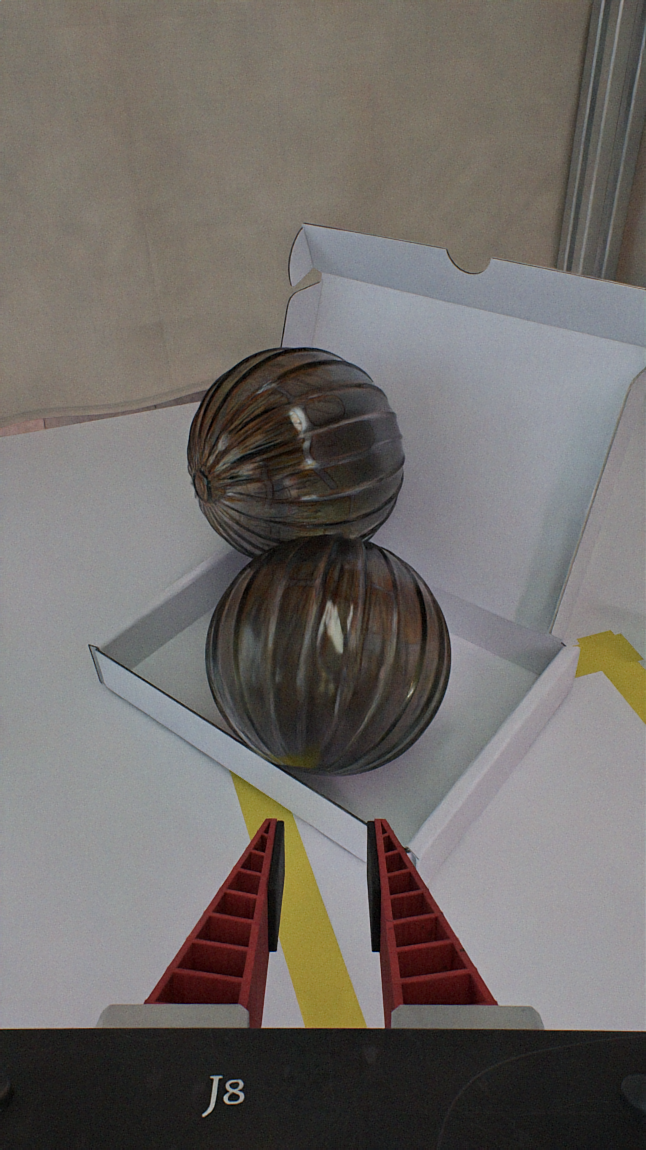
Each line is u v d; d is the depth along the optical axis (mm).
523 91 693
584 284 381
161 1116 107
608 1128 105
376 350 471
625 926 353
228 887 186
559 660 430
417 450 468
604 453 406
